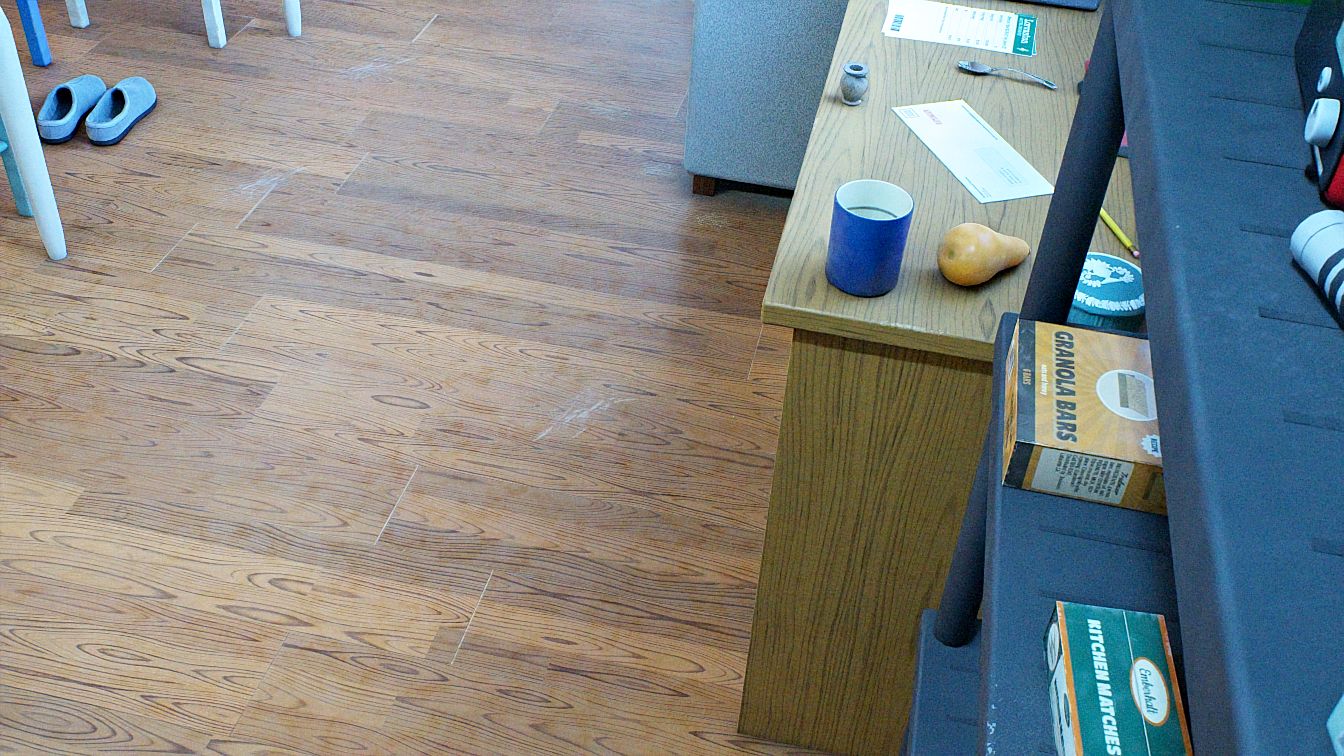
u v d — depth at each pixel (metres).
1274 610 0.375
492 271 2.678
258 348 2.442
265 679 1.864
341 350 2.451
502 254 2.728
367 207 2.839
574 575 2.049
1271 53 0.674
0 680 1.838
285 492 2.155
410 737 1.802
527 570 2.052
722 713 1.862
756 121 2.795
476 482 2.198
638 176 3.004
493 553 2.075
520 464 2.238
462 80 3.324
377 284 2.621
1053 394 0.952
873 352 1.384
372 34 3.501
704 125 2.827
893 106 1.714
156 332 2.462
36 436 2.225
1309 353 0.473
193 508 2.115
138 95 3.055
